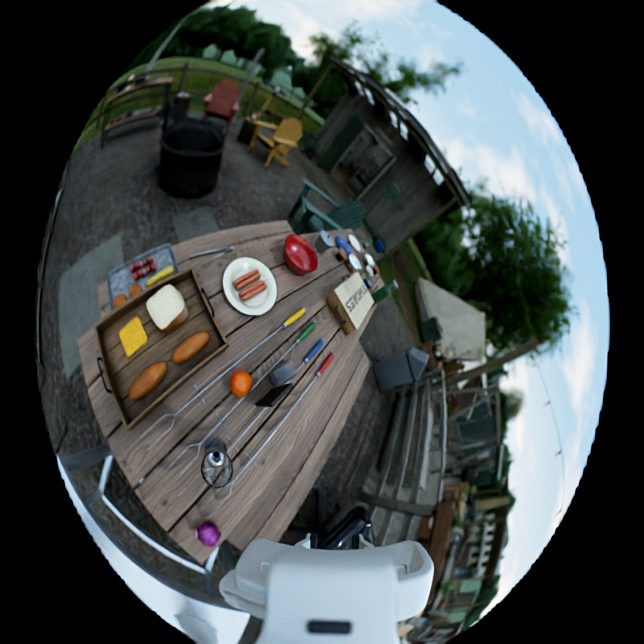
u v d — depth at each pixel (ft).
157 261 1.920
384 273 14.529
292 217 7.524
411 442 5.413
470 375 5.366
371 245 14.963
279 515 1.959
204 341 1.377
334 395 3.757
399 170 12.242
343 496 4.242
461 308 18.405
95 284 1.318
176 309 1.216
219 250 2.889
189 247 2.458
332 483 4.218
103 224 1.424
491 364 4.577
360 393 6.540
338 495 4.155
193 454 1.041
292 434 1.814
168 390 0.999
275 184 7.721
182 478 0.869
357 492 4.628
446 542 1.567
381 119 10.387
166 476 0.767
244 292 1.949
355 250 5.096
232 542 1.295
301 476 2.520
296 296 2.647
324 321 2.901
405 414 6.866
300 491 2.380
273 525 1.814
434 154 7.244
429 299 19.357
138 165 2.305
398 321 12.691
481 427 17.643
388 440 6.389
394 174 12.717
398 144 10.958
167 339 1.190
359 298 3.412
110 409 0.553
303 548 0.337
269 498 2.008
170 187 3.178
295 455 2.624
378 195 14.679
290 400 1.969
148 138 2.499
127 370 0.796
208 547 0.675
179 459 0.927
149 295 1.100
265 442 1.519
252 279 2.095
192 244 2.517
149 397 0.905
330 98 87.293
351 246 4.991
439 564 1.213
